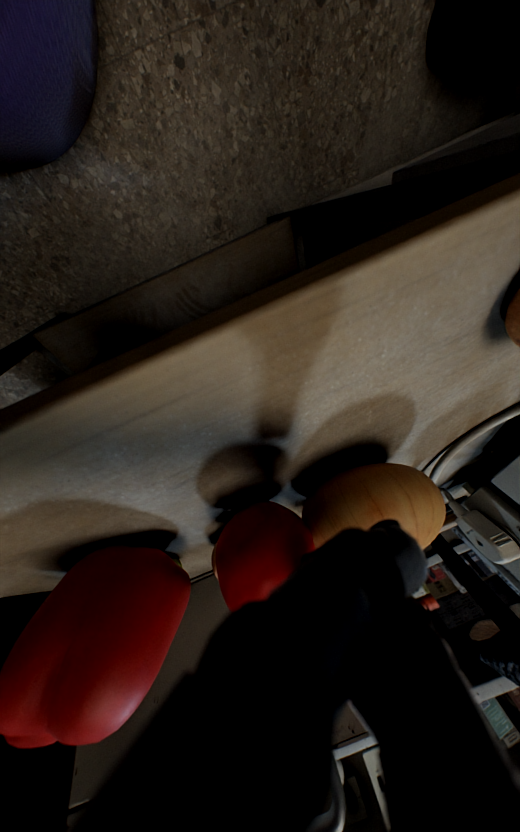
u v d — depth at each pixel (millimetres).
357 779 828
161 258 611
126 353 77
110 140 460
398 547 53
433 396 123
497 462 237
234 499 139
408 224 75
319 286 64
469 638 141
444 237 64
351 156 580
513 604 153
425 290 75
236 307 72
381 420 124
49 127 375
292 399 92
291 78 471
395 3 445
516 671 117
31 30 292
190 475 108
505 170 157
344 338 79
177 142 486
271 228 480
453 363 107
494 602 142
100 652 88
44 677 83
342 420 113
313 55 459
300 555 102
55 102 356
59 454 78
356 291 68
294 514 121
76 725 79
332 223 359
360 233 412
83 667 85
